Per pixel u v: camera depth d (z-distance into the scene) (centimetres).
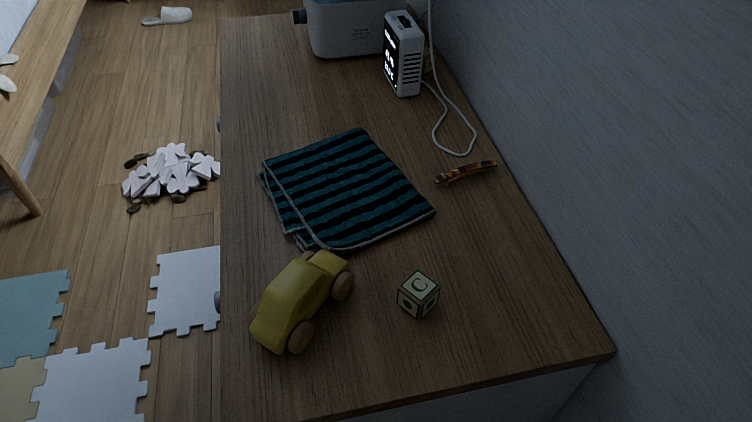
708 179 35.4
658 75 38.5
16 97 157.4
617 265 47.3
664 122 38.7
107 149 189.5
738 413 35.9
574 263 55.0
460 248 57.5
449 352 48.4
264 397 45.0
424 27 96.1
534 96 58.1
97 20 262.0
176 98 213.7
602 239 49.1
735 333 35.1
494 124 70.5
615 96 43.9
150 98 213.4
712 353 37.4
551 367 48.0
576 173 51.8
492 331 50.1
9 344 132.0
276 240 57.8
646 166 41.4
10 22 170.6
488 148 70.2
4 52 163.2
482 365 47.5
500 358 48.1
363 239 57.0
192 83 222.0
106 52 239.4
